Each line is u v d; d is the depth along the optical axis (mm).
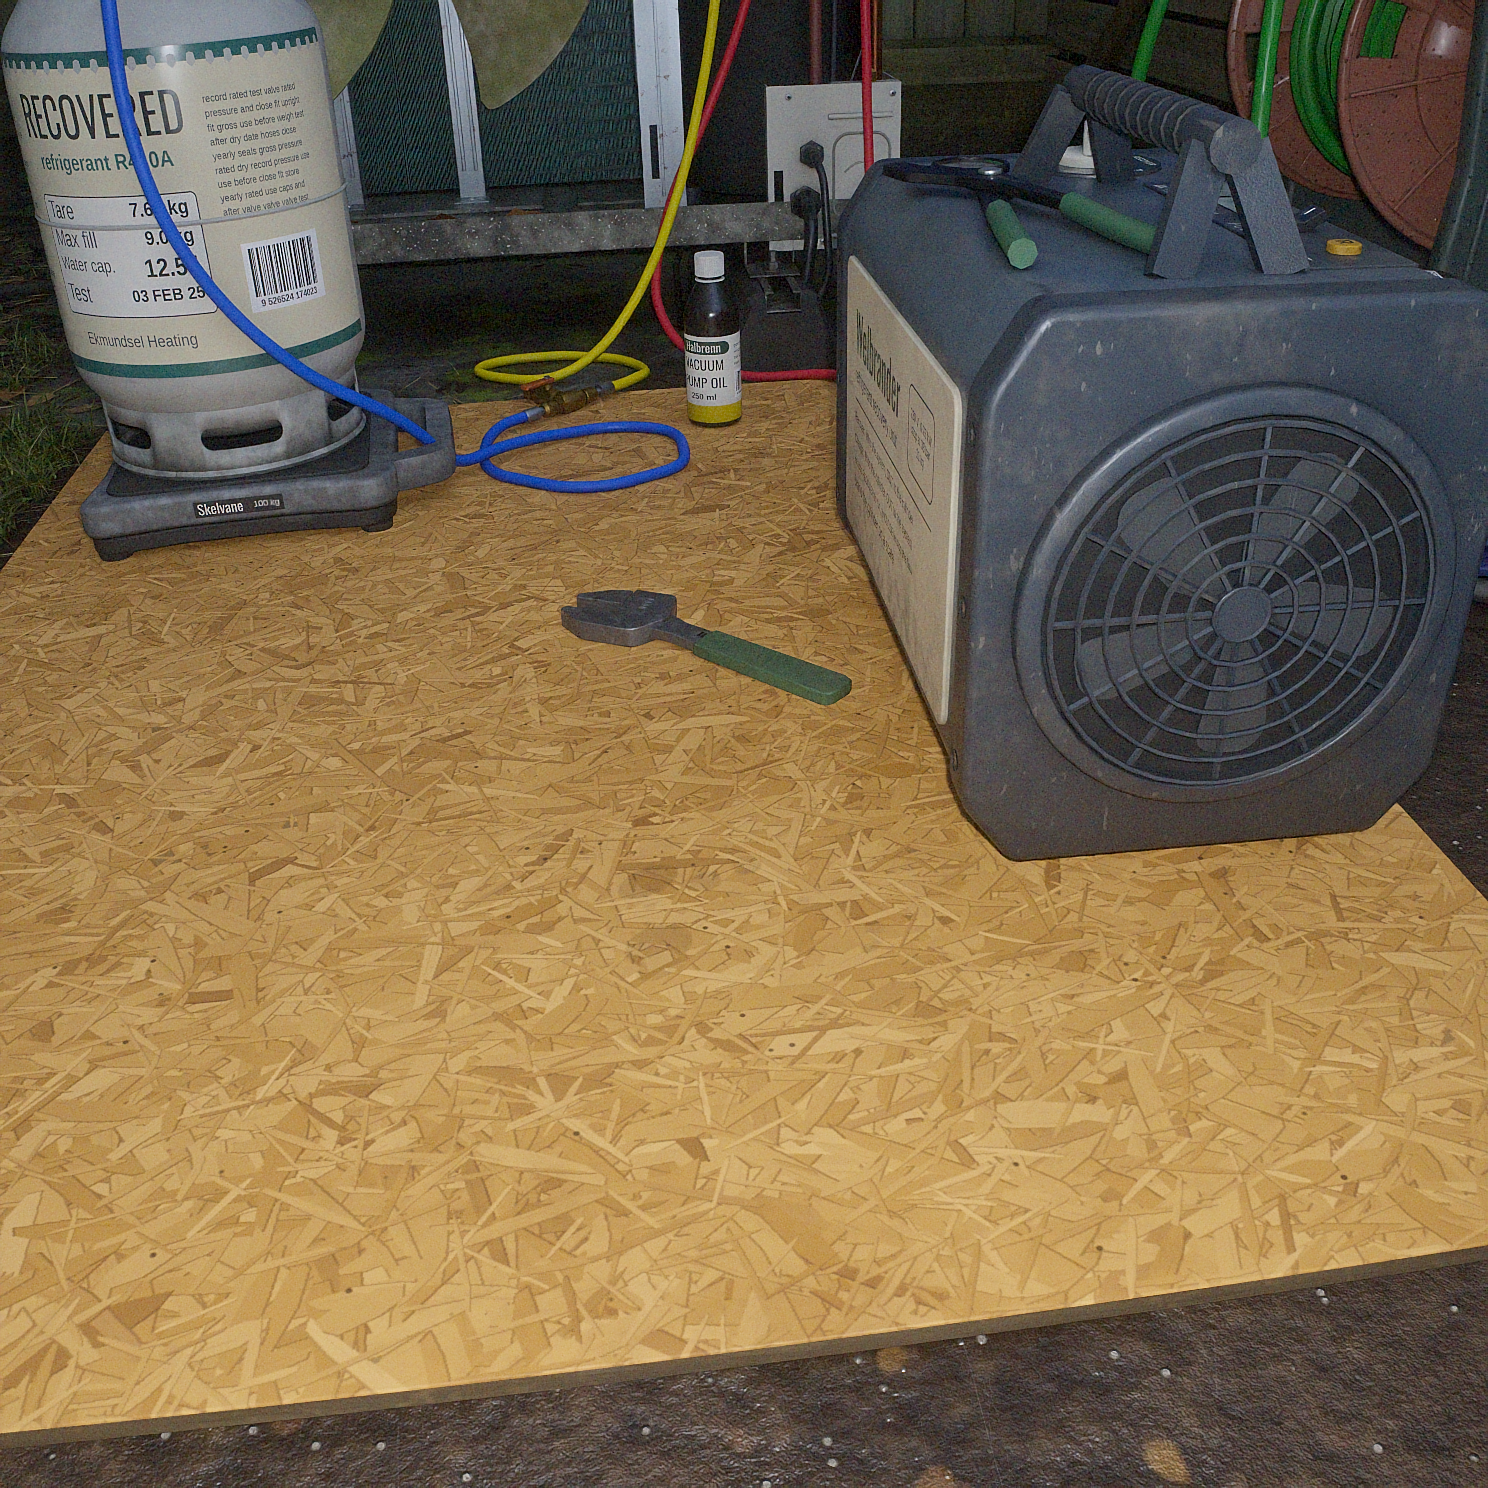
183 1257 600
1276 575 721
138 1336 566
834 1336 560
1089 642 727
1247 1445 525
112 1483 524
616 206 1806
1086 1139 643
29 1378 550
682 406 1551
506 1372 549
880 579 965
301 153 1160
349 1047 709
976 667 732
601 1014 725
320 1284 587
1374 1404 537
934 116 2873
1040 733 755
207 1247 604
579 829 866
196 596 1171
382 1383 546
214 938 786
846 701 990
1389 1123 643
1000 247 760
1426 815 872
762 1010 724
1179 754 756
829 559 1194
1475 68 1254
